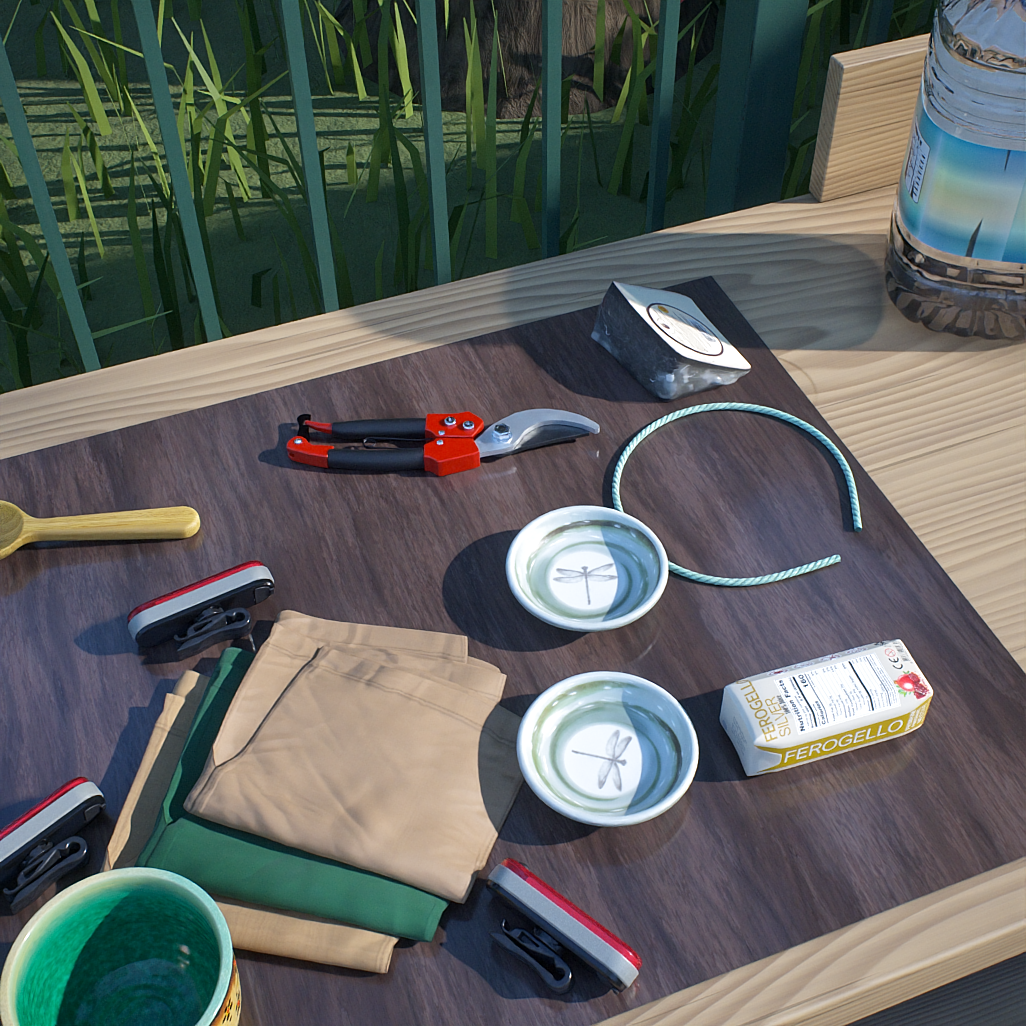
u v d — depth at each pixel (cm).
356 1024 66.9
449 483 91.4
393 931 68.8
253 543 88.1
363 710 76.6
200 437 94.8
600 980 67.7
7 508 88.2
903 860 72.4
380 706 76.9
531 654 81.8
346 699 77.2
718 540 87.7
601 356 99.8
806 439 93.7
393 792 73.0
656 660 81.4
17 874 72.2
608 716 77.6
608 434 94.3
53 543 88.4
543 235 146.3
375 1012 67.3
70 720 79.2
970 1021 127.2
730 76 141.1
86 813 73.1
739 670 80.8
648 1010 67.3
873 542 87.3
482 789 74.7
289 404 96.9
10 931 70.5
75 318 131.4
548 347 100.6
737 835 73.5
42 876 70.9
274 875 69.9
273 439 94.5
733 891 71.3
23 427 96.0
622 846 73.2
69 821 72.4
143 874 64.1
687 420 95.2
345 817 71.5
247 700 76.7
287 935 68.7
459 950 69.4
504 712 78.5
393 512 89.8
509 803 74.8
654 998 67.6
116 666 81.7
